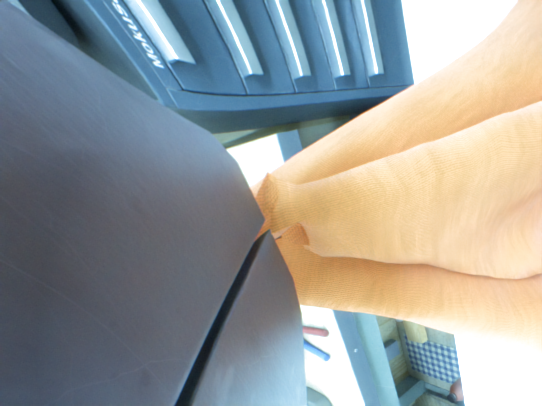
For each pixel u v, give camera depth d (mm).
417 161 69
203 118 742
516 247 119
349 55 842
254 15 698
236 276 50
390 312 90
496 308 107
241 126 973
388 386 986
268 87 726
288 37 713
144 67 609
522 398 613
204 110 658
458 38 392
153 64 615
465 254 96
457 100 86
